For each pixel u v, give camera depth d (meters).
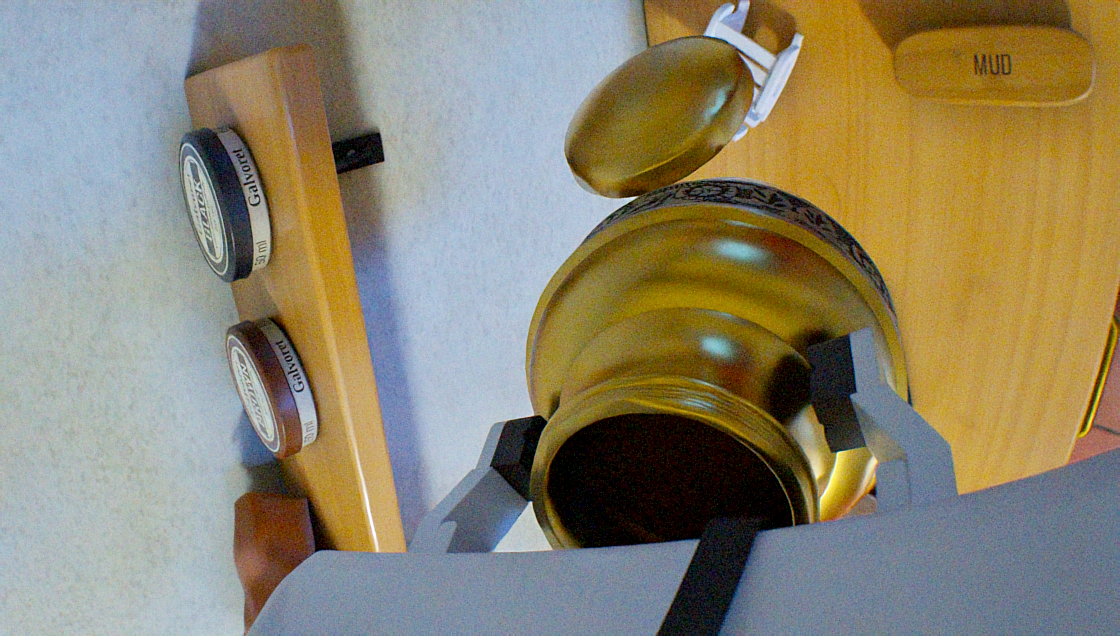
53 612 0.372
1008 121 0.274
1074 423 0.258
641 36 0.538
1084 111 0.219
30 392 0.343
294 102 0.237
